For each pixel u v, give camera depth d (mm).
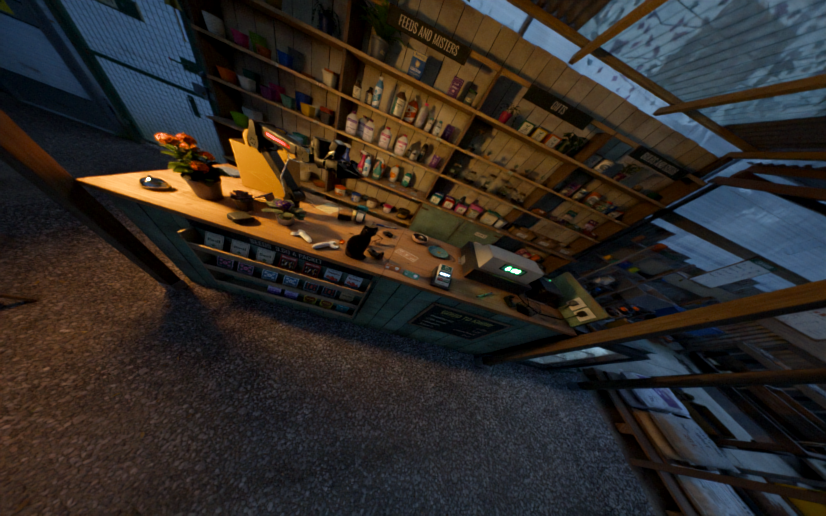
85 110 2164
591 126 1613
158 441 789
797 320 2693
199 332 1115
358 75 1574
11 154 545
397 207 2522
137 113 2128
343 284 984
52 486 648
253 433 896
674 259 2223
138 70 1801
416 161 1939
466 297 936
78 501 644
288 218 787
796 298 564
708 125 1450
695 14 1191
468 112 1558
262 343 1186
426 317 1161
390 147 1965
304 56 1532
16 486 628
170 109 2048
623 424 1611
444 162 1909
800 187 1381
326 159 675
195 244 819
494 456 1165
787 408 1546
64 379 824
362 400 1144
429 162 2024
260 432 904
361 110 1754
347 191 2303
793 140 1310
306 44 1478
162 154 2349
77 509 633
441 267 950
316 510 795
